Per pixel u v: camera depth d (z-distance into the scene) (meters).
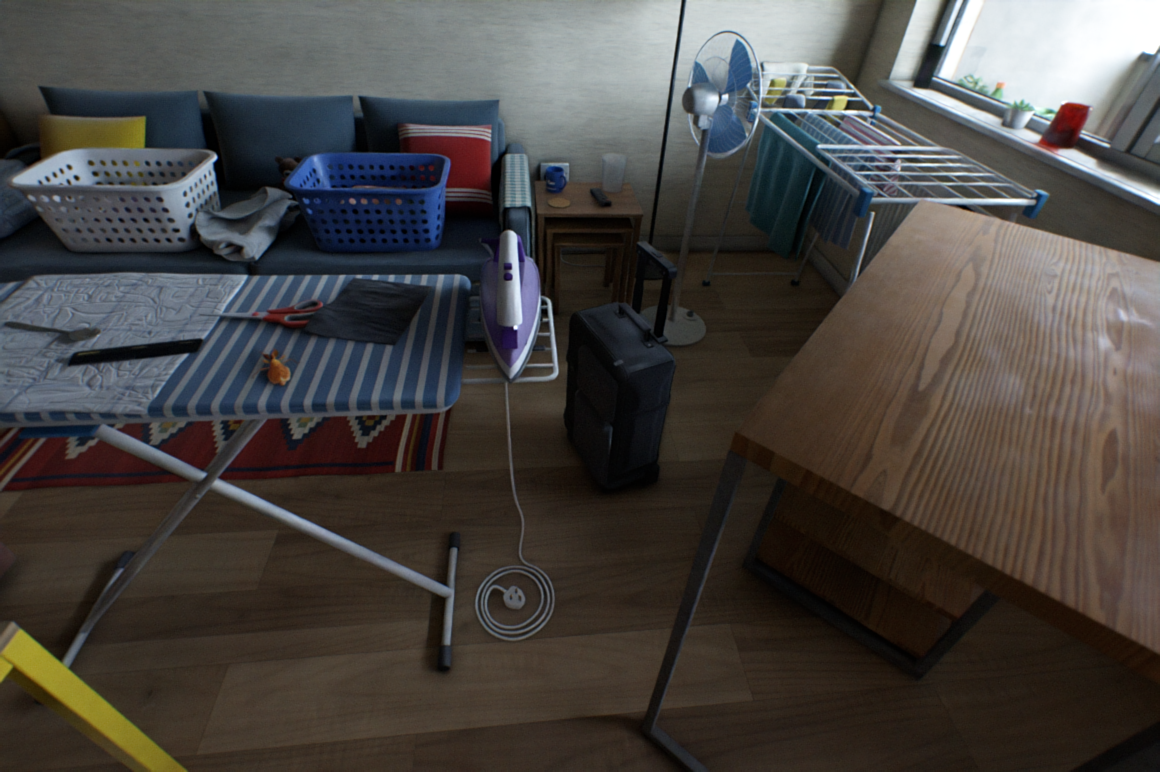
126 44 2.348
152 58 2.388
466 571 1.591
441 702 1.325
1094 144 1.763
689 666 1.420
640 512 1.782
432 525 1.704
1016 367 0.827
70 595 1.477
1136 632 0.513
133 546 1.597
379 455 1.901
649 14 2.480
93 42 2.332
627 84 2.650
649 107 2.725
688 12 2.491
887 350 0.844
